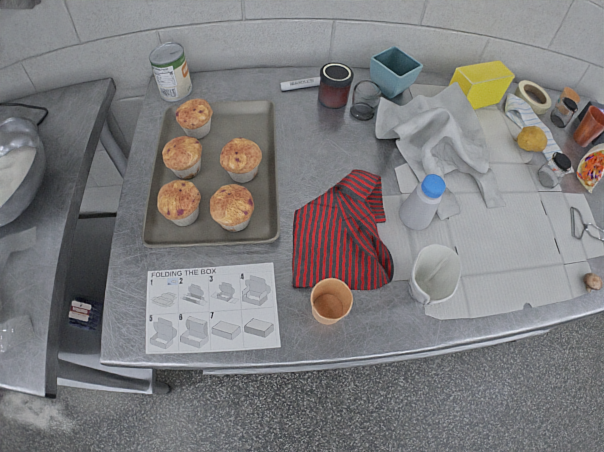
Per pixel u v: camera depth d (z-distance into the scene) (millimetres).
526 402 1302
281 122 739
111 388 1028
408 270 604
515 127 792
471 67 729
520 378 1354
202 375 1309
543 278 611
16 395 1147
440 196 567
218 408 1255
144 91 853
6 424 1069
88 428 1148
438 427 1259
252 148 615
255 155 615
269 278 585
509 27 734
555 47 773
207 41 749
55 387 487
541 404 1295
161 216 622
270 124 722
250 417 1250
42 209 602
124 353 509
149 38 711
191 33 721
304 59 829
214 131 717
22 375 455
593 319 1488
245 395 1287
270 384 1314
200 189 652
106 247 1258
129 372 1061
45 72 715
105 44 696
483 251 629
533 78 888
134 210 626
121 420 1187
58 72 728
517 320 573
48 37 627
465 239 638
